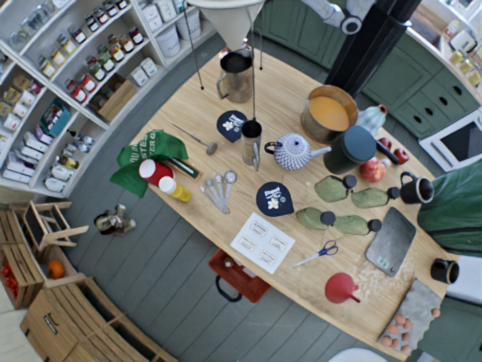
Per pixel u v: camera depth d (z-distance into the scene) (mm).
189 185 628
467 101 831
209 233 596
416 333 464
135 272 1410
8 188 1034
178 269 1419
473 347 528
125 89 1502
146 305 1354
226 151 648
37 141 1000
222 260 1411
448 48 799
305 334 1291
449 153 1297
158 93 1745
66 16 748
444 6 655
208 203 615
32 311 683
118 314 1228
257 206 551
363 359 1184
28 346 560
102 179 1577
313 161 637
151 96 1741
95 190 1557
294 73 713
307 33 1444
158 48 1454
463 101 862
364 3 480
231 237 593
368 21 643
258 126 463
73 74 1158
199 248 1451
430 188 518
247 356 1260
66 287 1013
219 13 311
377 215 596
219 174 623
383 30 606
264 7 1414
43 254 1266
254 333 1305
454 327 814
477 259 895
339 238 585
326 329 1293
